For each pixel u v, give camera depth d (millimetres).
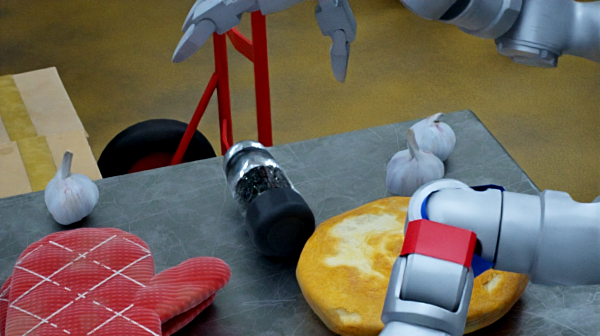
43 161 2594
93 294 1419
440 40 3914
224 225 1594
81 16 4129
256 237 1514
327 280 1430
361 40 3932
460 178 1652
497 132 3510
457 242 1136
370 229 1504
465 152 1697
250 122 3597
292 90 3721
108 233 1511
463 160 1683
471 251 1136
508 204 1151
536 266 1144
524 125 3532
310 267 1456
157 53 3920
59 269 1458
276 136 3537
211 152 3140
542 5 1424
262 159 1584
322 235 1498
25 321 1389
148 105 3689
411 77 3752
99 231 1513
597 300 1455
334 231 1502
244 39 2672
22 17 4143
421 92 3685
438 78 3742
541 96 3645
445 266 1128
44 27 4082
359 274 1438
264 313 1463
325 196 1633
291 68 3818
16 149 2634
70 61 3905
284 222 1509
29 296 1423
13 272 1466
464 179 1650
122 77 3817
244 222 1597
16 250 1571
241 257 1543
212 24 1366
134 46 3960
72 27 4074
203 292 1425
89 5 4186
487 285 1407
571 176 3337
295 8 4109
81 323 1380
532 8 1425
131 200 1643
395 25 3997
